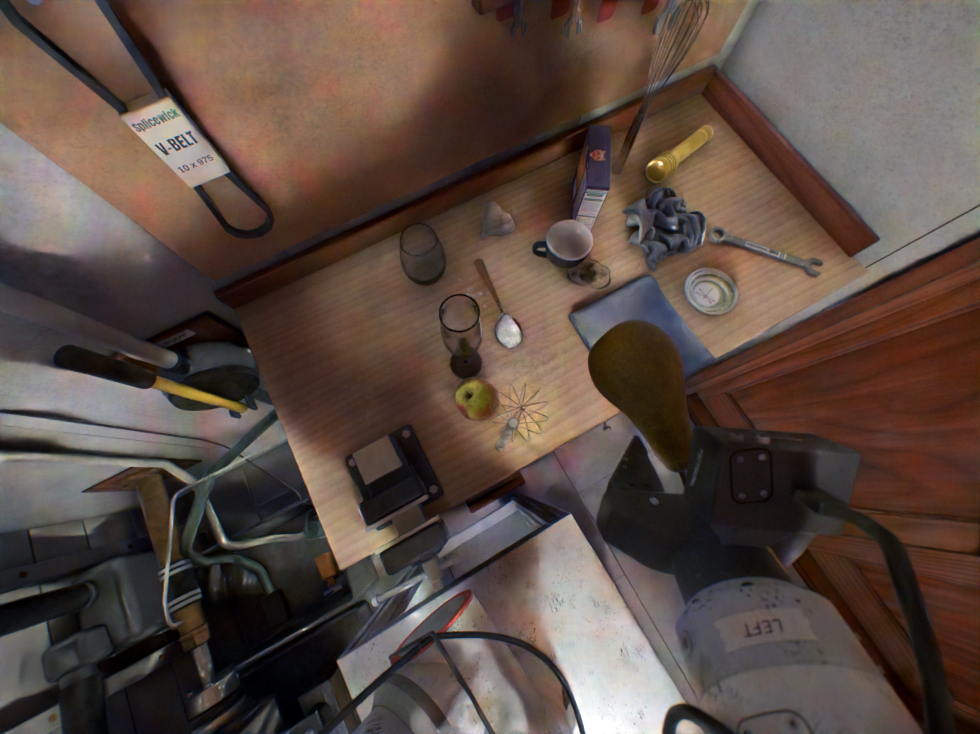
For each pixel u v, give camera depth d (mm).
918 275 681
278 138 483
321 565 1346
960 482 864
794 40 689
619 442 1532
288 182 543
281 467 1519
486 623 432
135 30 342
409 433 629
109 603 1065
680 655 1338
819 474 185
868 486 1076
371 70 467
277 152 498
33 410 707
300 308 710
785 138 738
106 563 1098
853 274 717
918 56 568
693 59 732
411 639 448
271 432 1379
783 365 1127
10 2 281
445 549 1307
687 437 303
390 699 362
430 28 458
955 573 961
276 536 1334
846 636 168
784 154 739
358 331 697
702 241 723
